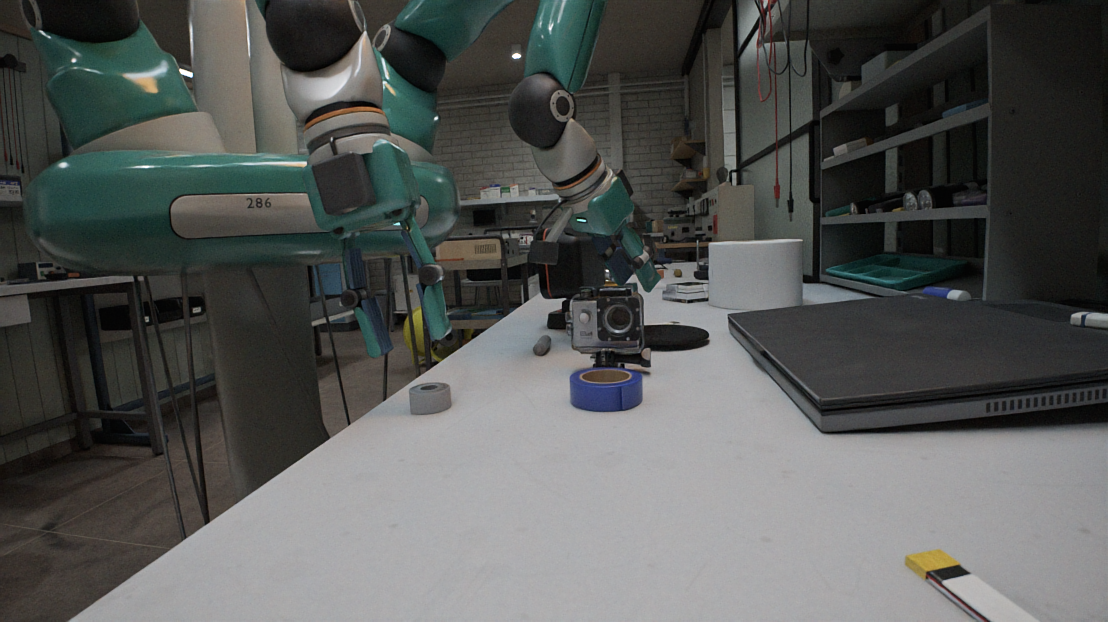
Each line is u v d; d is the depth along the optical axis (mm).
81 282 1846
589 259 729
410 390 403
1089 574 163
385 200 365
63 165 458
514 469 292
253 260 534
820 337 462
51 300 2194
